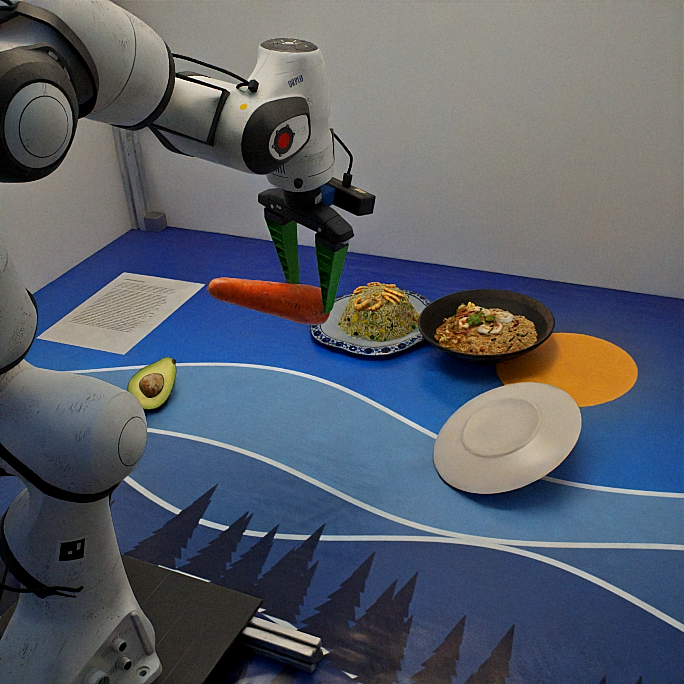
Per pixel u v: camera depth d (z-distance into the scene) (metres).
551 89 1.754
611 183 1.790
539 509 1.356
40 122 0.753
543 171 1.838
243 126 1.087
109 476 0.923
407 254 2.066
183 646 1.142
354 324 1.789
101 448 0.904
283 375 1.711
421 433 1.532
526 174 1.856
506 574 1.253
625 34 1.651
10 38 0.808
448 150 1.905
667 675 1.098
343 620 1.206
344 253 1.278
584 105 1.742
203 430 1.584
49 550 0.995
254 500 1.420
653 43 1.638
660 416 1.523
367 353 1.725
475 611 1.203
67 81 0.787
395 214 2.031
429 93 1.864
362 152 1.993
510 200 1.898
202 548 1.340
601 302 1.851
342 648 1.168
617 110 1.720
